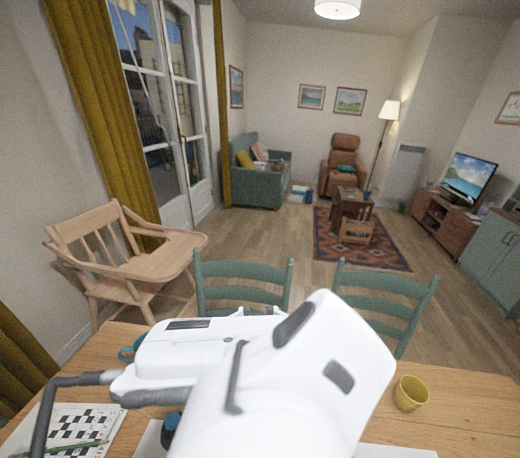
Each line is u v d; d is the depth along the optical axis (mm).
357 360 118
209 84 2694
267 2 2954
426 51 2939
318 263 2408
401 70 3716
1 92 906
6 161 948
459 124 3330
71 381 159
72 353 1350
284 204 3769
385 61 3833
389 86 4012
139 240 1496
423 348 1628
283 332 122
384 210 3985
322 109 4274
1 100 909
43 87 1045
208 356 166
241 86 3853
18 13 926
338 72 3969
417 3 2557
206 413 96
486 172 2533
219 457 77
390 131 3859
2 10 879
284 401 97
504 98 2693
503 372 1527
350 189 3067
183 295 1839
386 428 542
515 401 626
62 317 1273
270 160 4386
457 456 510
